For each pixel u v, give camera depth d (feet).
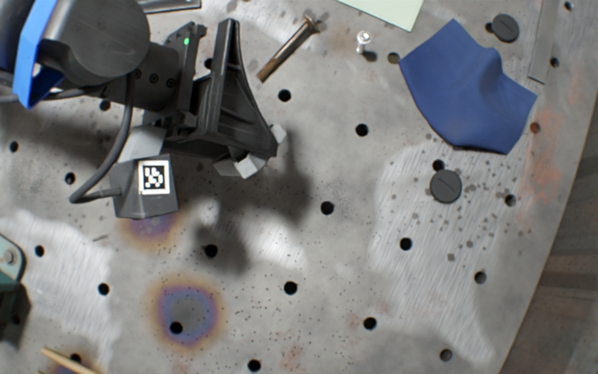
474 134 1.961
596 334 2.159
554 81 2.082
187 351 1.930
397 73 2.078
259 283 1.967
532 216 2.005
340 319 1.951
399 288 1.967
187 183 2.015
